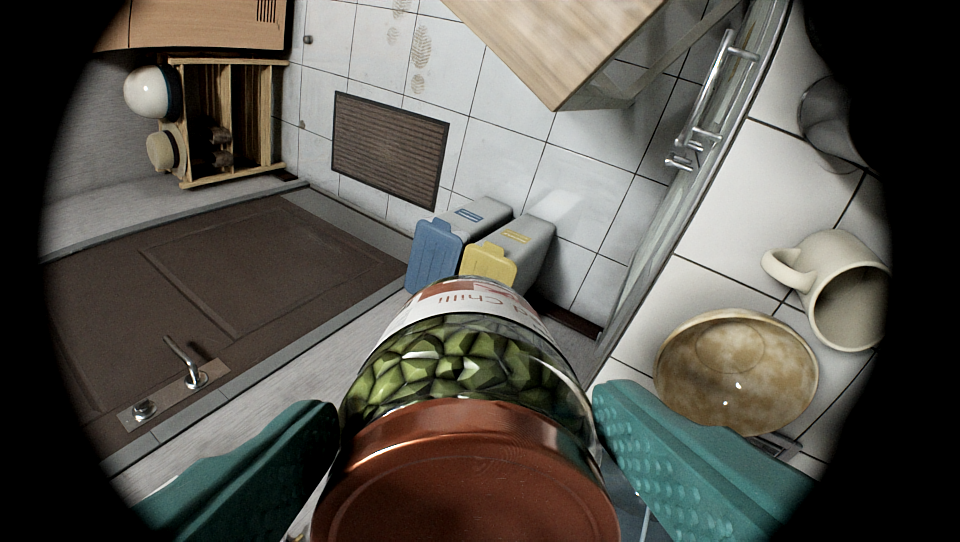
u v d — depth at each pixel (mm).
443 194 1490
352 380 933
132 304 951
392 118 1474
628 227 1181
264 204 1606
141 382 768
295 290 1177
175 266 1131
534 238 1145
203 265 1170
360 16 1382
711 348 387
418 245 1105
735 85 482
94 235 1144
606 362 468
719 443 56
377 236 1584
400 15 1301
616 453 82
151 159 1439
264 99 1672
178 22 1141
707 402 381
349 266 1355
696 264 375
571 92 439
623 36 389
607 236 1226
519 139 1256
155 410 719
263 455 65
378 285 1296
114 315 900
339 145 1669
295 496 70
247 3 1318
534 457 69
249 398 817
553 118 1176
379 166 1597
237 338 963
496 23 451
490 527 73
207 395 782
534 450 69
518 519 73
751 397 361
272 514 61
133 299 967
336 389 899
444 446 69
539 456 69
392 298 1249
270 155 1804
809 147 288
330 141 1696
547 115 1182
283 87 1728
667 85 985
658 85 996
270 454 66
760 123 304
